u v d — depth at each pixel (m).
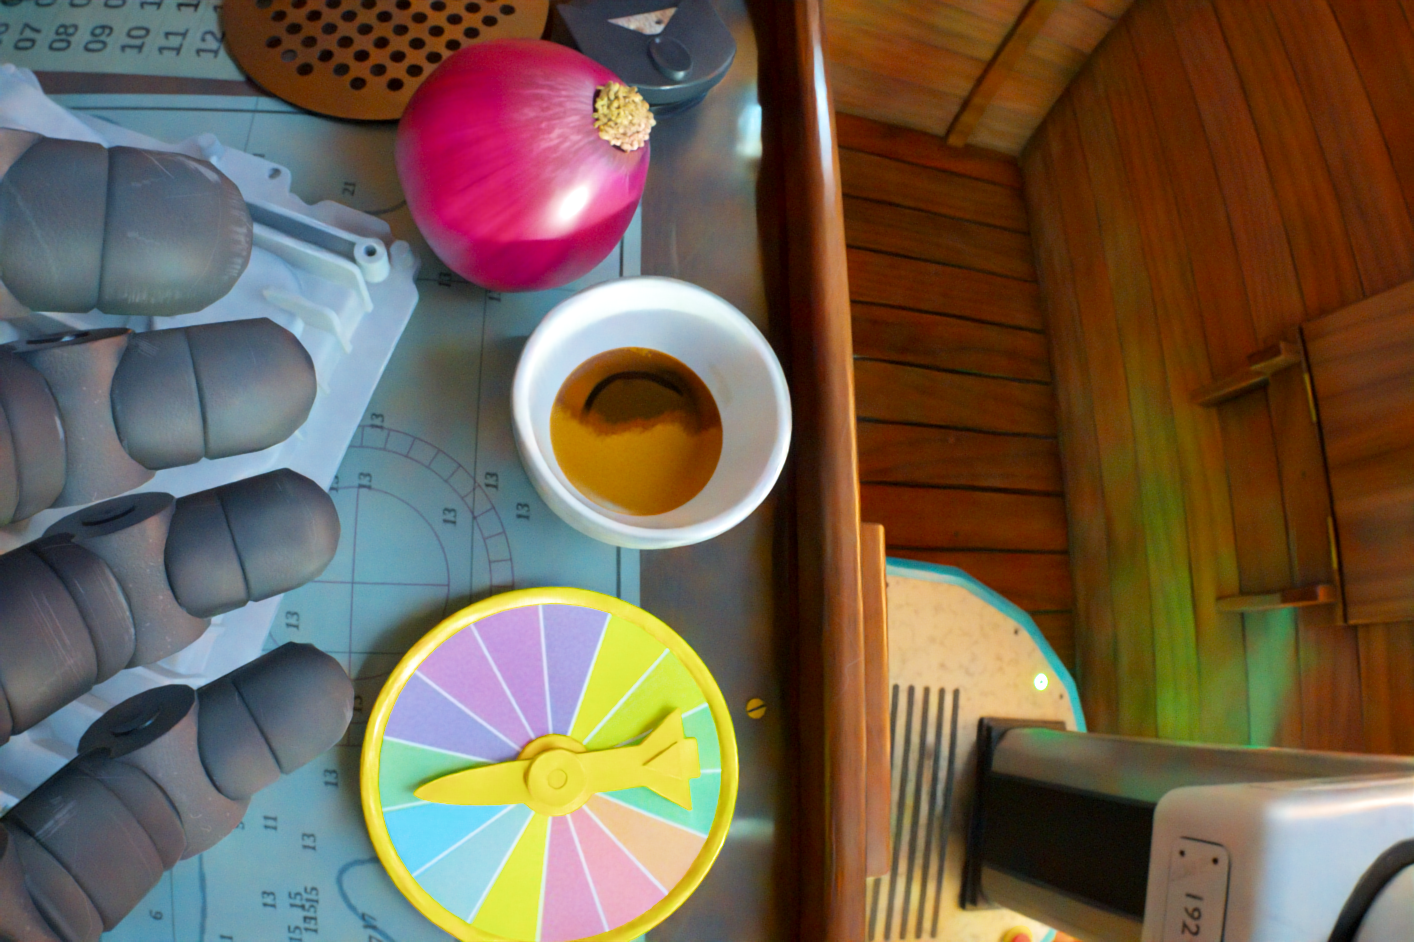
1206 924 0.290
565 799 0.208
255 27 0.245
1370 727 0.759
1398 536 0.713
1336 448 0.798
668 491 0.225
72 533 0.093
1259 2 0.912
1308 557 0.829
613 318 0.216
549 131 0.191
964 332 1.373
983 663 0.953
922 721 0.912
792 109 0.285
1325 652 0.834
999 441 1.345
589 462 0.221
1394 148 0.741
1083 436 1.319
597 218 0.210
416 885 0.198
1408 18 0.696
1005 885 0.827
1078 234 1.337
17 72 0.206
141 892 0.088
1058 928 0.740
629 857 0.216
